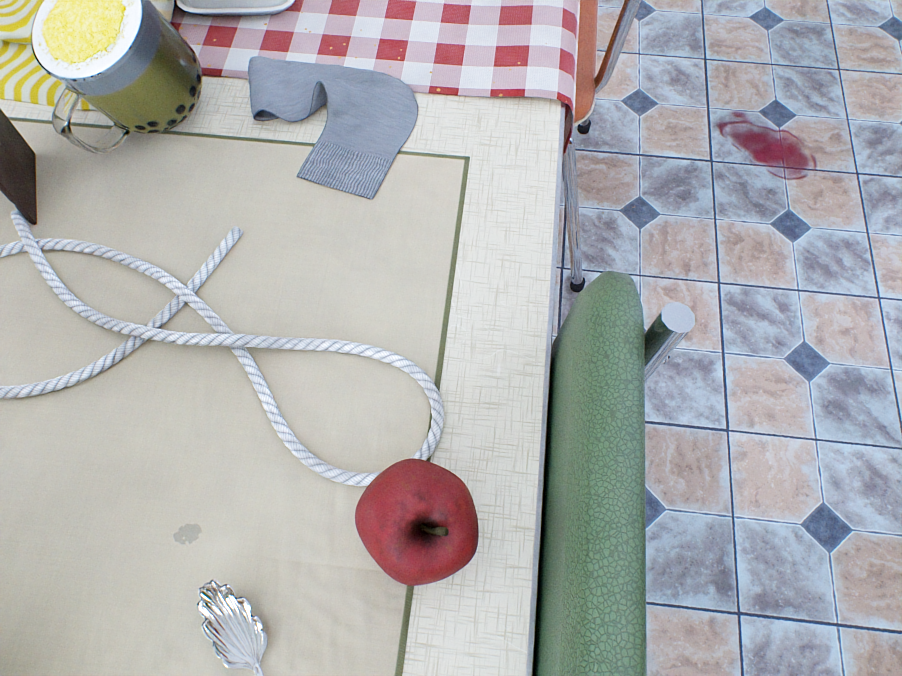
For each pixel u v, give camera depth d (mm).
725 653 1093
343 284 514
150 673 402
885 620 1114
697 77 1629
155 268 506
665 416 1265
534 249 528
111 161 565
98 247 520
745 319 1351
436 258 524
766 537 1171
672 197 1478
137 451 459
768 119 1572
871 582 1139
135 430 466
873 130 1557
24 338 496
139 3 488
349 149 567
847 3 1736
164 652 407
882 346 1324
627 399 386
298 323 500
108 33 485
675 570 1148
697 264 1405
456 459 457
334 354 490
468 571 427
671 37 1686
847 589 1134
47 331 498
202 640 409
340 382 480
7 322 501
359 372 484
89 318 494
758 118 1573
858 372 1301
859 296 1372
